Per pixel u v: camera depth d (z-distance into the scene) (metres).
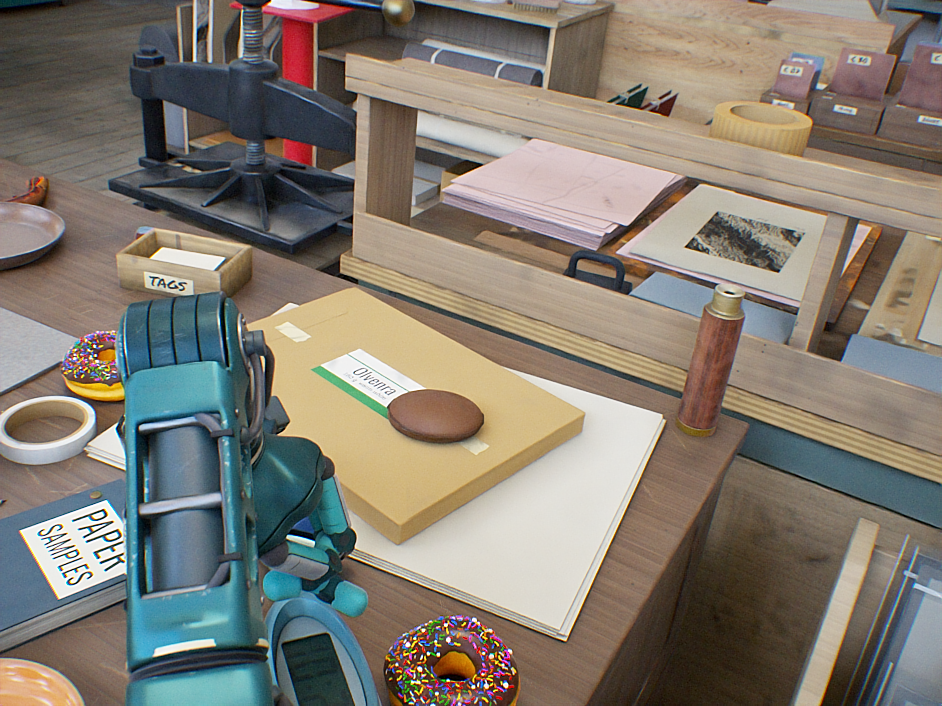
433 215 1.610
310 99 1.664
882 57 2.777
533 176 1.719
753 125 1.081
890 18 3.643
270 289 1.327
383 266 1.415
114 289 1.291
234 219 1.693
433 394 1.004
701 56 3.465
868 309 1.424
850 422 1.137
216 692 0.436
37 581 0.791
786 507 1.253
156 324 0.523
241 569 0.473
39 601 0.772
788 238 1.595
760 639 1.357
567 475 0.998
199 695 0.434
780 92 2.886
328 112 1.651
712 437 1.096
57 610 0.772
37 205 1.491
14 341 1.145
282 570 0.624
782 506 1.255
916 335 1.334
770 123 1.160
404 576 0.858
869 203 1.027
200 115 4.271
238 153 1.992
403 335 1.176
